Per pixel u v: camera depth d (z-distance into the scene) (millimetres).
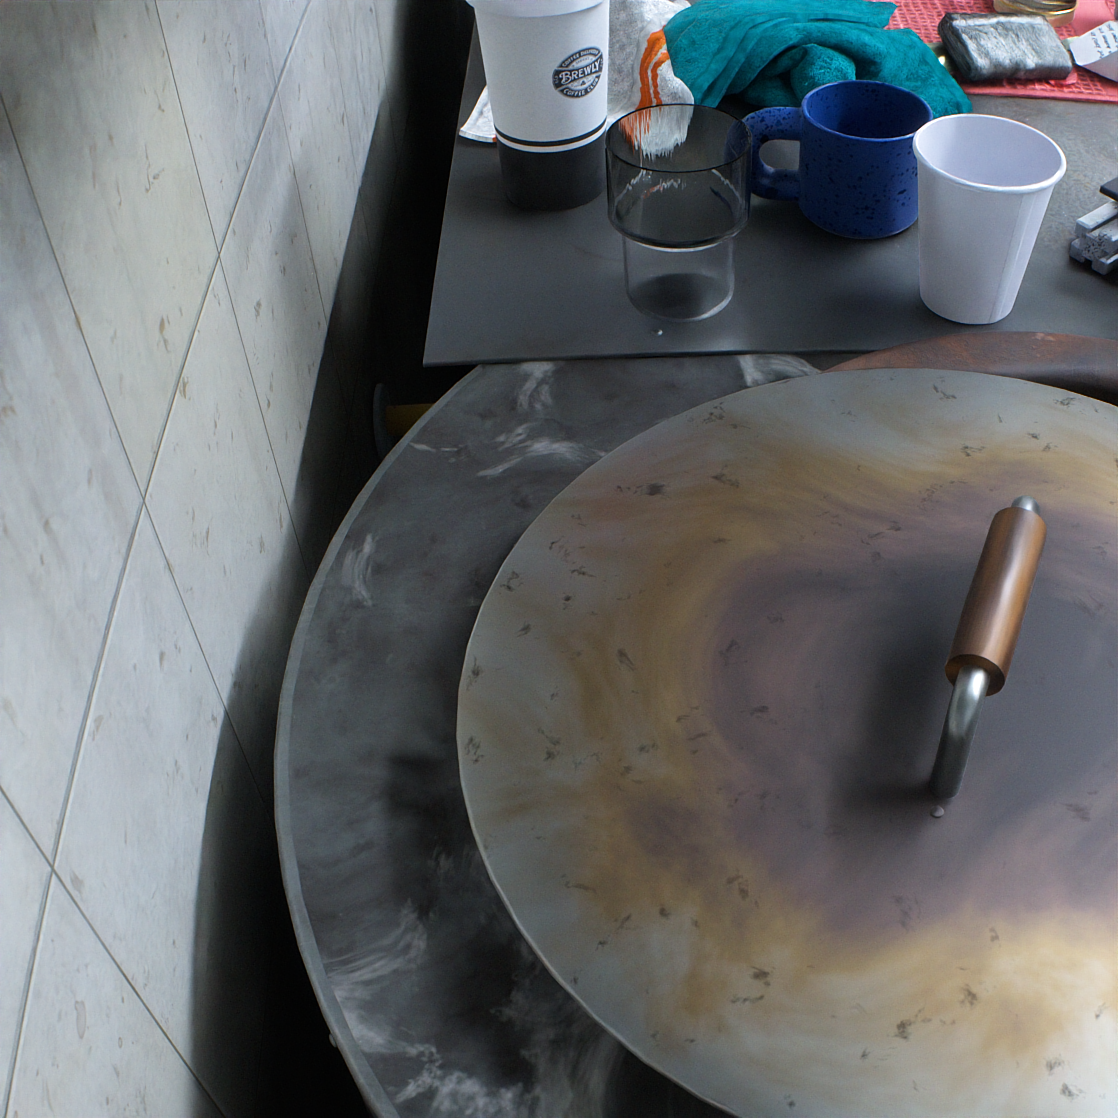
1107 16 1088
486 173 946
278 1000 862
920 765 610
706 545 683
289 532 912
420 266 1457
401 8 1298
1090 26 1075
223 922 755
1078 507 695
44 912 519
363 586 741
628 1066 598
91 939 566
